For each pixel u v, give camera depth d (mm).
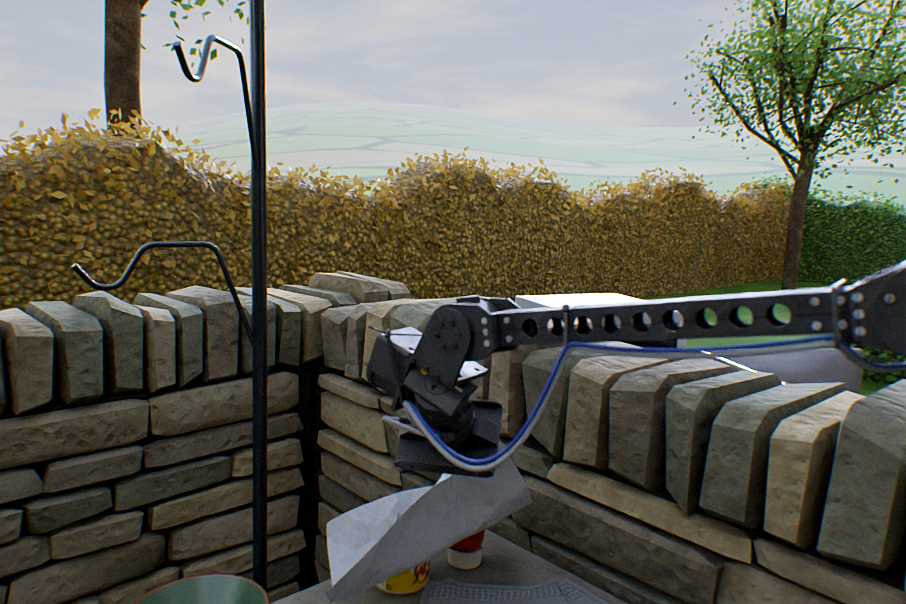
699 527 889
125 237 4601
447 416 730
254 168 1096
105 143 4476
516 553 1043
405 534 835
